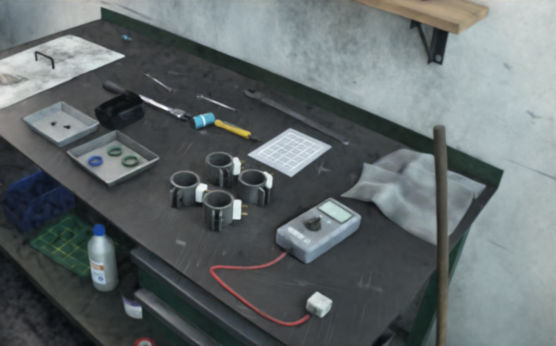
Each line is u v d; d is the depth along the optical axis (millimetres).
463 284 1569
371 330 971
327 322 989
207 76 1825
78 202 2227
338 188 1334
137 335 1682
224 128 1542
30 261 1933
